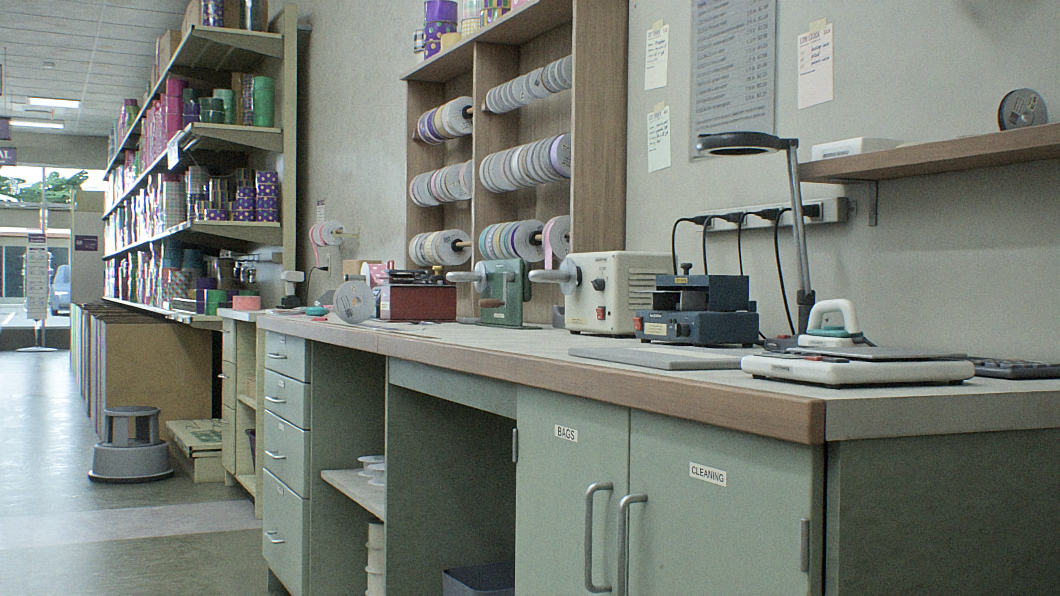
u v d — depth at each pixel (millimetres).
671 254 2181
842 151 1708
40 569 3738
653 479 1265
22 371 11987
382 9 4415
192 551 4010
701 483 1173
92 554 3951
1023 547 1097
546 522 1532
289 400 3111
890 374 1108
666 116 2374
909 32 1712
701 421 1135
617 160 2539
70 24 9193
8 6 8623
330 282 5198
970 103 1599
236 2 5638
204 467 5403
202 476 5400
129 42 9843
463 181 3165
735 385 1118
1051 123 1338
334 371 2961
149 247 8284
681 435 1210
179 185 6553
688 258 2293
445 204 3680
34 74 11429
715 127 2200
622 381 1289
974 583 1071
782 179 2003
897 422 1019
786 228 1992
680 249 2322
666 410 1198
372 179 4543
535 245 2792
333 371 2959
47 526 4396
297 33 5881
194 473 5401
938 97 1656
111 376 6261
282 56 5518
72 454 6242
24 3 8522
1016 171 1524
